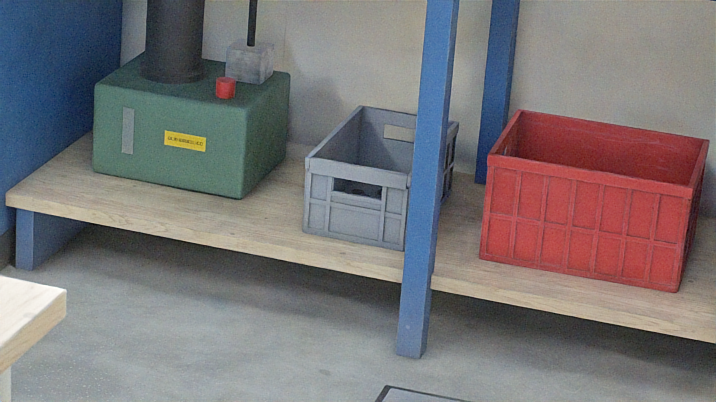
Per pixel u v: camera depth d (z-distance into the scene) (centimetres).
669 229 390.7
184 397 375.6
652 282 395.2
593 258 396.4
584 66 435.0
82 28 440.8
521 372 395.7
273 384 383.3
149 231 410.1
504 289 390.7
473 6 438.2
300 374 388.0
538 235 397.9
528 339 409.9
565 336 412.5
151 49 426.9
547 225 396.8
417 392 384.0
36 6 415.9
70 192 420.0
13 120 415.1
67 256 431.4
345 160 428.6
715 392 393.2
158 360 389.0
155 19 423.9
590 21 431.3
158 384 379.7
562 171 392.0
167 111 420.5
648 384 394.6
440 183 387.7
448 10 372.6
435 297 425.9
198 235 407.0
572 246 397.3
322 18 449.7
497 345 406.3
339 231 407.1
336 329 407.9
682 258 392.2
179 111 419.7
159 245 440.6
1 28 401.9
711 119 430.2
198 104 417.9
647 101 433.3
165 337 398.6
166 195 422.4
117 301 412.4
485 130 437.5
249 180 424.7
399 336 397.4
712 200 436.0
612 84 434.4
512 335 410.8
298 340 401.9
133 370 384.2
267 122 429.4
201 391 378.4
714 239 421.9
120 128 425.1
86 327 400.0
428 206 386.5
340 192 404.2
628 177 389.0
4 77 407.3
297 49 453.9
